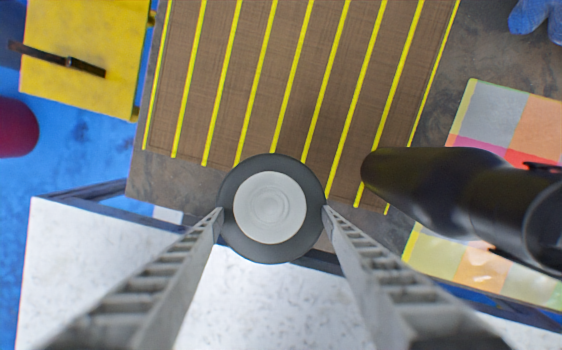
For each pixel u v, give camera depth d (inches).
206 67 12.90
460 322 3.22
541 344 20.48
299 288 20.56
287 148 13.35
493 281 14.04
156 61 13.04
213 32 12.65
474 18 12.19
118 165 46.32
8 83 44.90
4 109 40.61
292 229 6.36
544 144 12.88
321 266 21.38
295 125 13.16
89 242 20.67
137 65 23.78
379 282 3.96
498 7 12.08
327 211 6.86
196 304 21.12
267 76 12.85
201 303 21.09
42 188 47.52
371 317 3.79
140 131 13.60
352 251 4.67
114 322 3.00
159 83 13.11
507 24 12.17
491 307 22.05
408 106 12.81
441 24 12.20
